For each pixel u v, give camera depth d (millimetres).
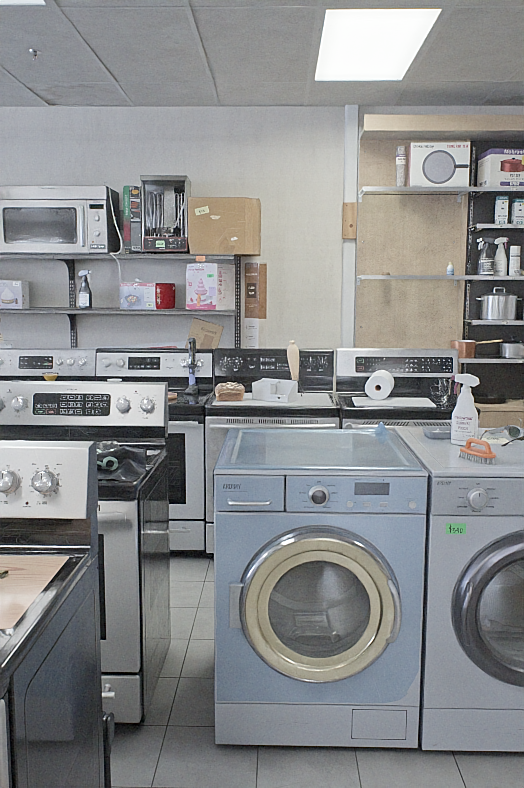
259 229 4964
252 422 4083
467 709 2424
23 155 5248
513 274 4941
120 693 2517
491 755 2455
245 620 2352
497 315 4972
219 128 5192
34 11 3440
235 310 5114
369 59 4149
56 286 5370
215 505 2351
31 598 1505
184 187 5061
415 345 5265
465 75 4418
